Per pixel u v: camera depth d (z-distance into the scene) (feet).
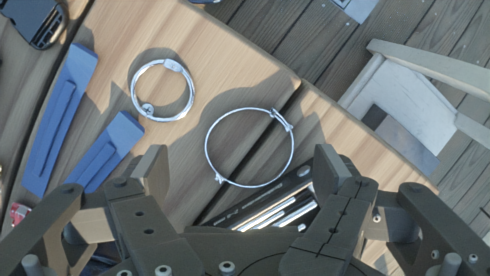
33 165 0.686
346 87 3.306
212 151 0.698
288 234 0.297
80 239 0.360
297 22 3.092
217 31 0.618
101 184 0.724
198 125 0.679
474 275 0.219
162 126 0.679
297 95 0.684
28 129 0.693
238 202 0.737
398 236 0.364
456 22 3.044
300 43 3.160
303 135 0.687
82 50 0.599
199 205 0.741
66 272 0.309
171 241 0.244
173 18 0.607
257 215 0.659
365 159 0.706
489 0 2.930
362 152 0.701
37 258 0.244
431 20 3.050
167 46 0.626
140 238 0.256
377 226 0.369
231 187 0.728
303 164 0.696
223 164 0.708
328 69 3.245
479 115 3.402
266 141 0.695
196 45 0.626
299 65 3.232
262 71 0.644
